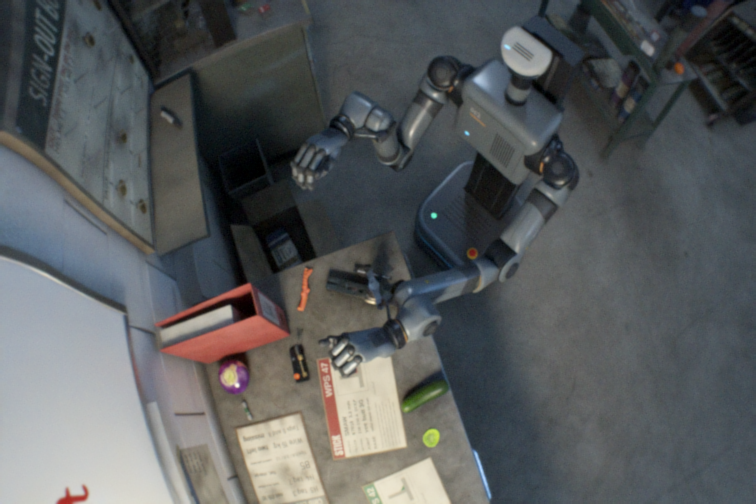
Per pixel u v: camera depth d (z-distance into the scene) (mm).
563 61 947
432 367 1175
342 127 918
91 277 701
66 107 629
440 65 1115
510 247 1103
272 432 1119
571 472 1709
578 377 1862
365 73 2424
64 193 638
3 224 443
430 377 1167
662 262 2024
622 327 1925
